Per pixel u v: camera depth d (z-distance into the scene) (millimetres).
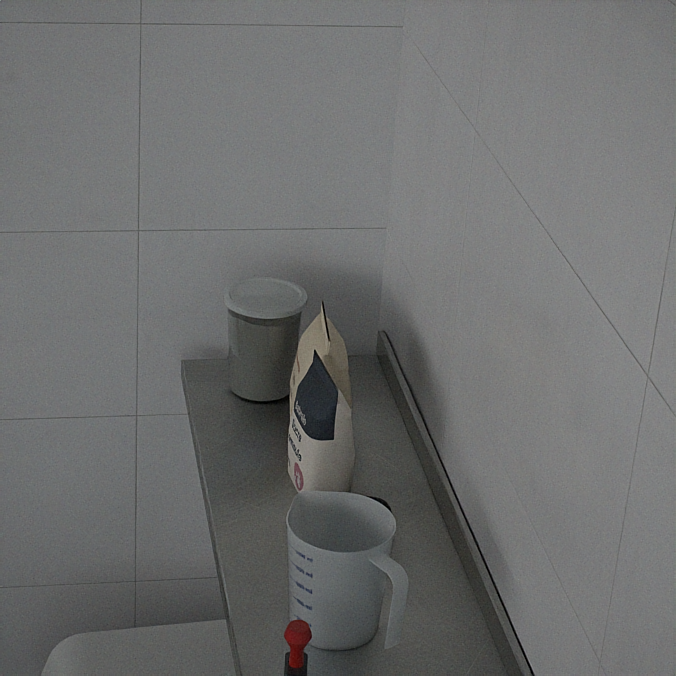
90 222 2334
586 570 1566
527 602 1757
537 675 1727
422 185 2187
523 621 1773
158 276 2390
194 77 2264
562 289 1619
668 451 1356
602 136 1495
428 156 2150
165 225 2356
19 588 2592
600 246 1507
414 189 2233
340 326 2478
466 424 1991
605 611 1515
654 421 1385
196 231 2368
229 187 2346
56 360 2423
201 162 2322
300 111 2312
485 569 1904
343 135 2339
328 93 2307
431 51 2121
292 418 2095
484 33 1873
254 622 1853
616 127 1459
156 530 2586
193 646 2412
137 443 2510
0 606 2601
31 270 2352
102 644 2414
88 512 2550
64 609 2624
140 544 2593
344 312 2468
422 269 2198
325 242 2411
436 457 2120
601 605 1526
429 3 2126
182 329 2435
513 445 1797
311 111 2315
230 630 1856
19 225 2318
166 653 2397
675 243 1331
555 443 1651
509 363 1805
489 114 1861
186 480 2554
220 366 2388
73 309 2390
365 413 2292
